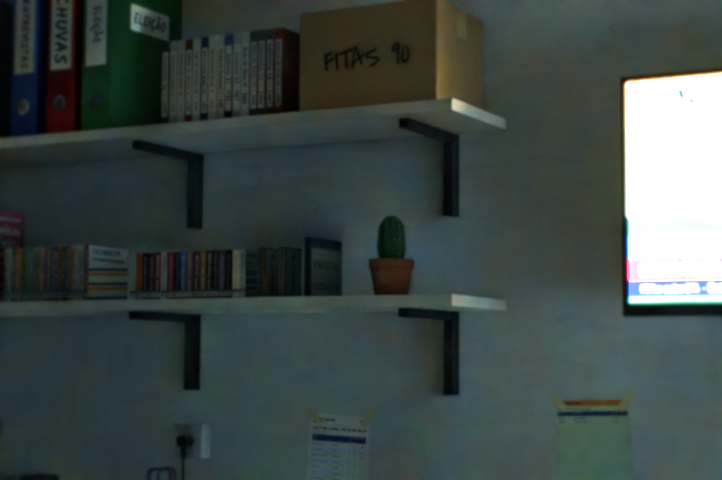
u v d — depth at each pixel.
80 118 3.044
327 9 3.065
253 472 3.061
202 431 3.096
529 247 2.800
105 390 3.268
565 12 2.804
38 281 3.143
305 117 2.742
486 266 2.841
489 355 2.823
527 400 2.777
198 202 3.161
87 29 3.022
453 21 2.711
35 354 3.375
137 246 3.257
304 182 3.058
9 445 3.391
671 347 2.650
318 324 3.014
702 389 2.616
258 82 2.868
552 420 2.749
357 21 2.727
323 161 3.040
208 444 3.114
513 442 2.784
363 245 2.977
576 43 2.788
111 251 3.153
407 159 2.944
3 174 3.468
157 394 3.198
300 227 3.054
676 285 2.469
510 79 2.848
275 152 3.099
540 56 2.822
